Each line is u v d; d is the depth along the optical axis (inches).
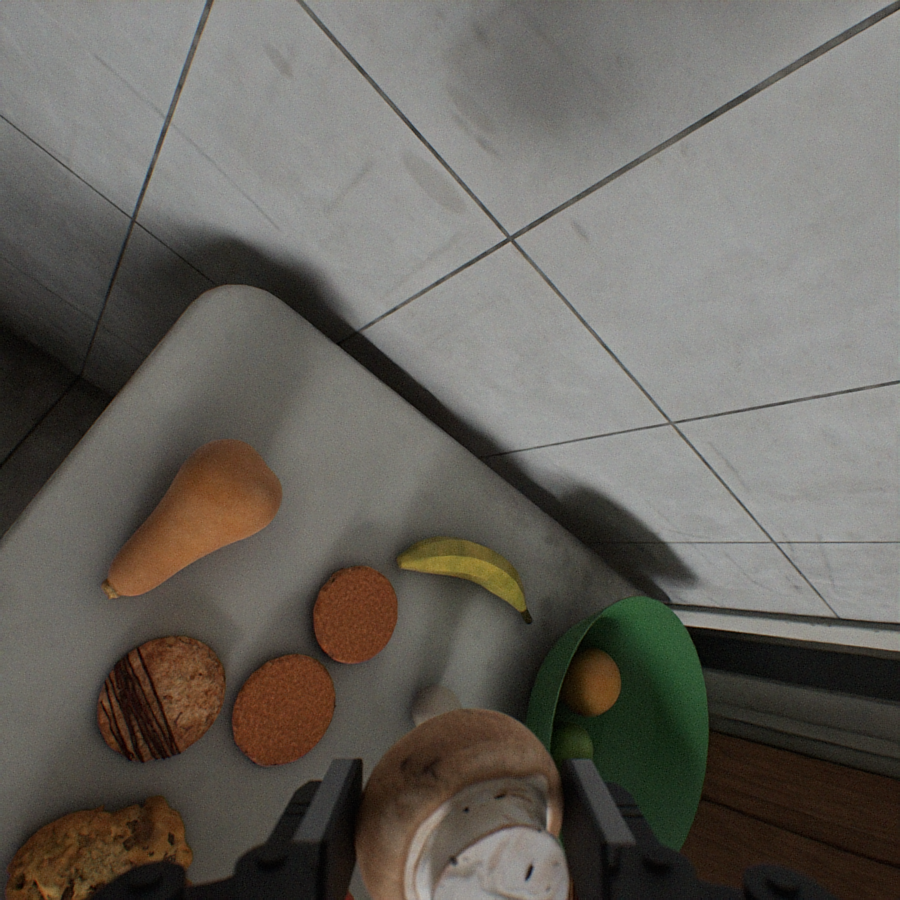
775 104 8.89
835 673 55.11
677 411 16.33
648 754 23.20
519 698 21.11
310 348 17.69
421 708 17.09
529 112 10.58
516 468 23.51
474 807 4.42
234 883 3.31
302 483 16.86
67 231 21.30
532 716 18.74
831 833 43.88
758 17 8.05
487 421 21.14
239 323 16.33
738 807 49.54
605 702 20.93
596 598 24.87
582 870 4.32
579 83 9.79
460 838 4.21
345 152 13.06
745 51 8.46
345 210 14.67
